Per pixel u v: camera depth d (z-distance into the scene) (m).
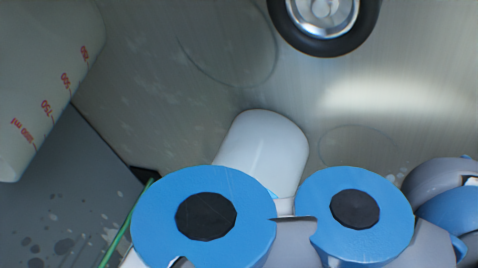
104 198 0.483
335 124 0.297
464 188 0.083
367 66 0.237
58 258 0.433
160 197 0.053
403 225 0.056
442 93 0.237
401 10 0.198
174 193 0.054
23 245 0.386
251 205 0.054
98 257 0.496
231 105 0.319
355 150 0.319
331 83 0.260
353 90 0.259
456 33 0.199
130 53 0.300
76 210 0.442
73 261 0.456
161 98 0.343
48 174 0.395
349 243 0.053
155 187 0.054
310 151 0.342
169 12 0.250
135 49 0.294
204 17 0.244
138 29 0.274
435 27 0.200
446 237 0.057
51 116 0.252
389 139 0.292
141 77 0.324
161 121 0.379
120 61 0.314
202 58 0.279
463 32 0.198
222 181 0.056
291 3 0.175
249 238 0.051
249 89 0.293
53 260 0.426
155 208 0.052
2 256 0.366
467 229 0.079
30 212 0.385
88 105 0.398
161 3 0.245
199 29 0.255
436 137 0.274
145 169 0.501
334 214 0.055
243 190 0.056
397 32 0.210
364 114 0.276
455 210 0.080
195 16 0.246
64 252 0.439
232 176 0.057
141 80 0.328
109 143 0.467
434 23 0.199
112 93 0.362
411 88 0.241
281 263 0.052
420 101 0.249
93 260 0.489
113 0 0.256
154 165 0.483
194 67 0.291
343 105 0.275
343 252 0.052
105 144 0.463
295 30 0.186
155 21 0.261
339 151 0.327
